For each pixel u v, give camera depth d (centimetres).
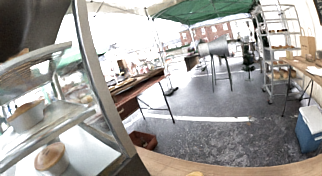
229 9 372.7
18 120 9.9
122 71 1099.8
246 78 243.9
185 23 474.9
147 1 234.5
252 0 245.2
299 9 47.5
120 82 111.8
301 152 36.4
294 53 105.1
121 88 101.9
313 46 36.6
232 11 369.5
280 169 11.4
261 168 15.2
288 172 9.0
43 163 12.4
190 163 26.0
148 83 134.4
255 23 268.7
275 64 114.5
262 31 223.4
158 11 243.1
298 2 41.7
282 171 10.5
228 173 18.9
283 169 10.7
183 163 26.7
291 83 119.7
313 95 57.4
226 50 189.7
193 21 482.1
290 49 83.9
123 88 101.7
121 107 183.2
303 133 42.3
